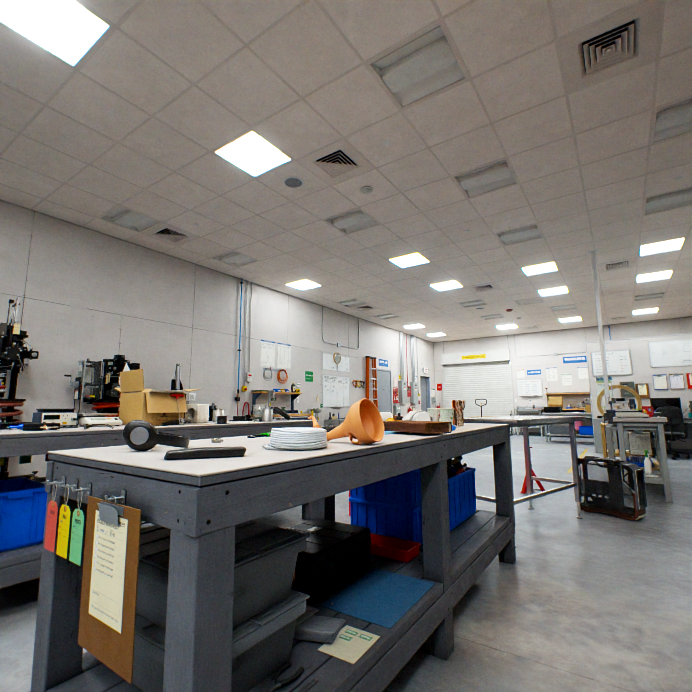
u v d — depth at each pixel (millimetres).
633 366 8699
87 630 859
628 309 10711
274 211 5252
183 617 721
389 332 13048
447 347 15714
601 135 3785
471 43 2817
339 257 6881
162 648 906
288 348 8971
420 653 1615
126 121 3567
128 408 2797
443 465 1711
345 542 1625
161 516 792
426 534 1673
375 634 1245
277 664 1076
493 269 7529
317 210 5232
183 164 4215
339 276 7889
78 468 1019
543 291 9030
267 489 870
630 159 4156
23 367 4927
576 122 3611
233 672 950
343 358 10727
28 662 1553
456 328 13221
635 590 2140
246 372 7901
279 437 1136
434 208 5193
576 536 3046
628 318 11813
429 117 3550
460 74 3121
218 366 7361
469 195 4905
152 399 2697
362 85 3189
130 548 798
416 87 3281
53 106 3373
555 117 3548
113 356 5835
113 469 913
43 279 5187
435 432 1681
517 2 2524
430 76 3177
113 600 811
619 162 4208
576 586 2200
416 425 1687
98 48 2828
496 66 3008
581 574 2356
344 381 10654
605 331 12757
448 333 14118
